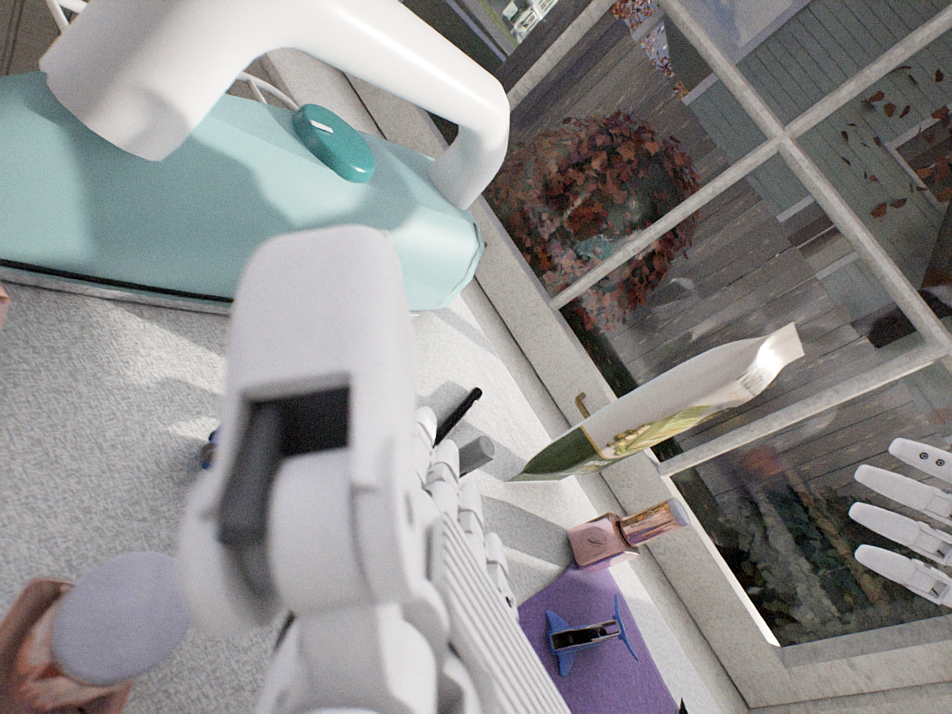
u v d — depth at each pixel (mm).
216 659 134
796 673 516
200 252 172
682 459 554
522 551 269
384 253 53
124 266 160
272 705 50
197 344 185
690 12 478
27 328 144
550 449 282
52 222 139
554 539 301
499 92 224
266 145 168
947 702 438
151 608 68
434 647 52
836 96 426
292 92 546
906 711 456
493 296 633
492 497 275
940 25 385
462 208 292
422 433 155
